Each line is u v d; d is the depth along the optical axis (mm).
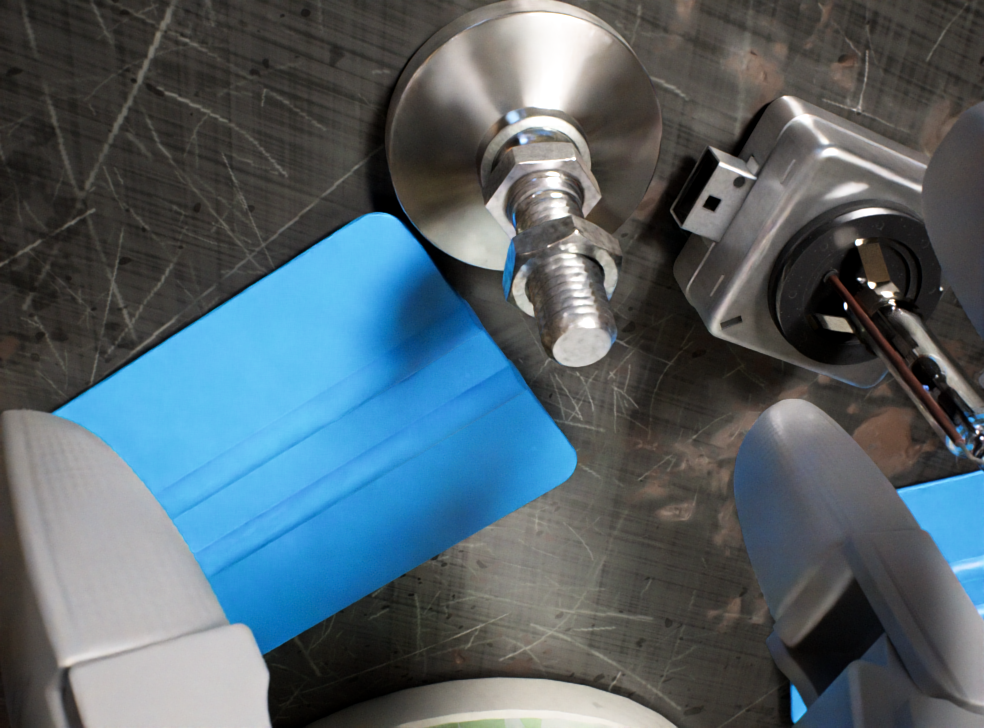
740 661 327
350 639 300
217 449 256
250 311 240
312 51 220
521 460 271
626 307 260
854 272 229
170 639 97
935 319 275
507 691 310
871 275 222
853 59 237
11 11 208
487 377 257
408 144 222
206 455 257
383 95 226
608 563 300
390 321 246
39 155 222
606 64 219
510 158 211
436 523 277
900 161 234
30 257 233
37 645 95
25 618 97
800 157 223
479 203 227
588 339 192
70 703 91
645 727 320
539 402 264
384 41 221
